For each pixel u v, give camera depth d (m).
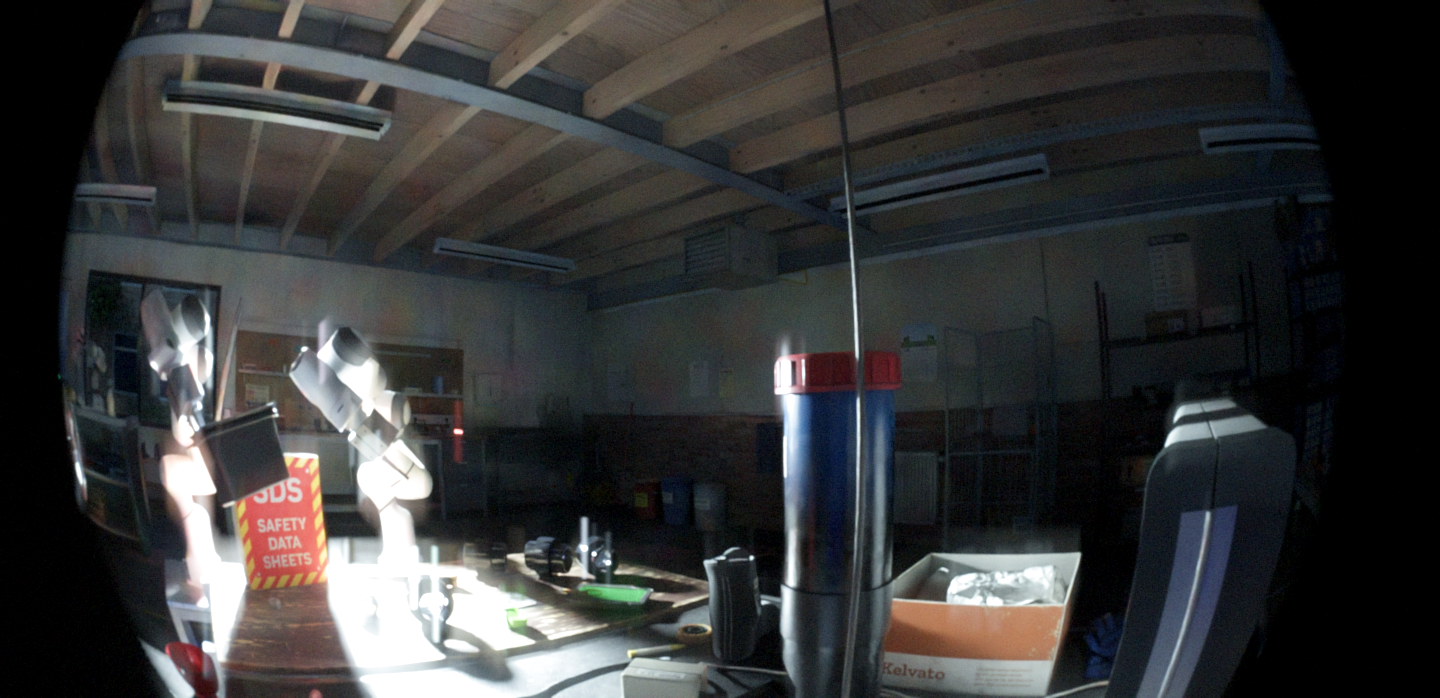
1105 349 3.810
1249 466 0.168
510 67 2.522
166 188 3.215
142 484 2.397
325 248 5.448
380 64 2.199
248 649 0.606
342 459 5.466
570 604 1.220
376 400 1.472
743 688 0.829
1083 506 3.668
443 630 0.973
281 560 0.994
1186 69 1.882
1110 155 3.202
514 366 7.243
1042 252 4.244
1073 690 0.588
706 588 1.385
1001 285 4.491
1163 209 3.416
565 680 0.832
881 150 3.861
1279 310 2.551
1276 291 2.581
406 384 6.144
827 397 0.547
